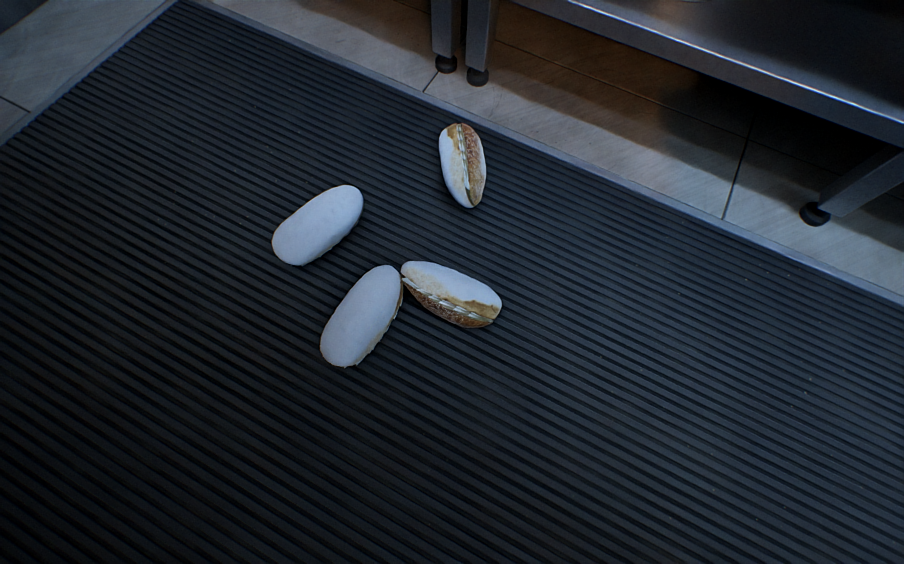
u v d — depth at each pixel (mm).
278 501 497
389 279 540
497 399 551
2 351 555
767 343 596
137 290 591
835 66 528
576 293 615
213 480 503
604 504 510
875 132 518
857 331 605
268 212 647
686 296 619
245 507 496
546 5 578
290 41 788
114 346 560
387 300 533
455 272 556
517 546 490
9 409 527
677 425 547
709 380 571
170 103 722
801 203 688
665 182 694
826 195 632
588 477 519
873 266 647
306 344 570
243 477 507
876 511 516
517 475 517
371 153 699
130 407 532
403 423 537
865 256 653
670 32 541
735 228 665
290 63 770
